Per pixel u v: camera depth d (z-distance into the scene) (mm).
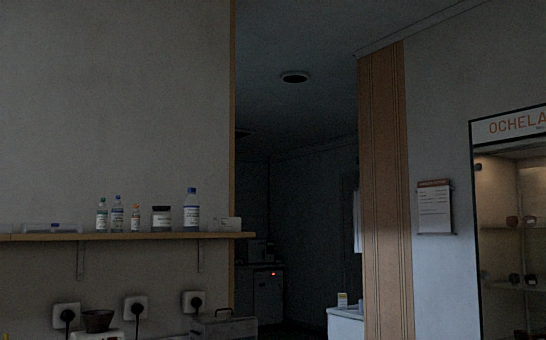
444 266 2483
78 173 1669
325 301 5996
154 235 1581
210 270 1933
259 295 6341
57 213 1615
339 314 3189
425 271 2584
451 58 2526
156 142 1852
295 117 4913
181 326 1835
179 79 1940
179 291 1845
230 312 1780
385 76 2930
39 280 1561
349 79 3697
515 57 2224
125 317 1668
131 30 1839
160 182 1845
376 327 2864
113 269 1705
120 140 1769
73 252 1632
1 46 1567
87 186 1682
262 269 6810
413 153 2705
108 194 1723
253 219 7070
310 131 5606
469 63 2431
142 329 1744
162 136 1870
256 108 4542
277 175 7122
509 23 2260
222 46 2080
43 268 1572
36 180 1587
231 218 1847
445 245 2486
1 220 1515
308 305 6286
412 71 2749
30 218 1565
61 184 1632
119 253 1724
